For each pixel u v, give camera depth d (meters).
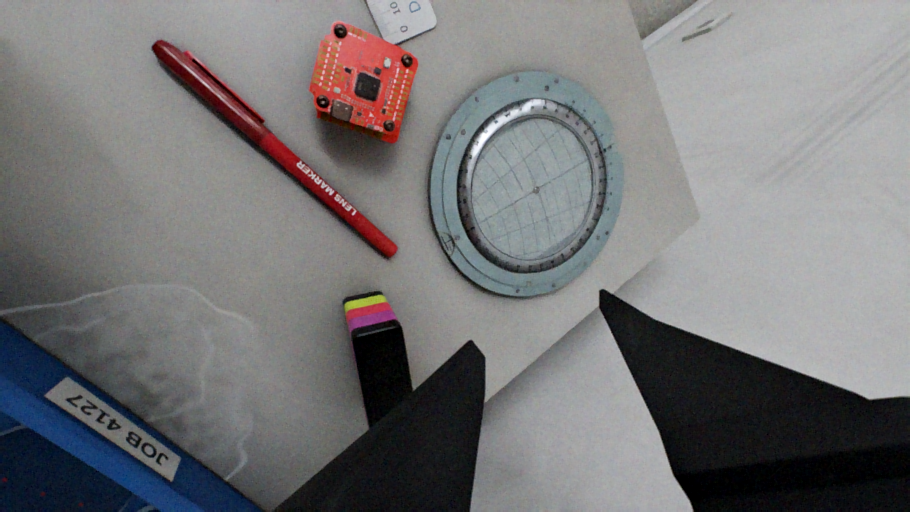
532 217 0.244
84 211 0.168
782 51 0.622
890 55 0.449
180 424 0.200
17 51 0.151
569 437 0.270
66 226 0.167
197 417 0.202
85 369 0.180
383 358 0.172
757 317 0.268
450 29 0.206
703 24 1.021
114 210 0.172
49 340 0.173
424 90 0.208
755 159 0.421
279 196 0.194
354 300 0.209
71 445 0.149
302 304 0.209
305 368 0.217
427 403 0.111
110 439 0.165
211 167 0.181
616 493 0.225
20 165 0.158
